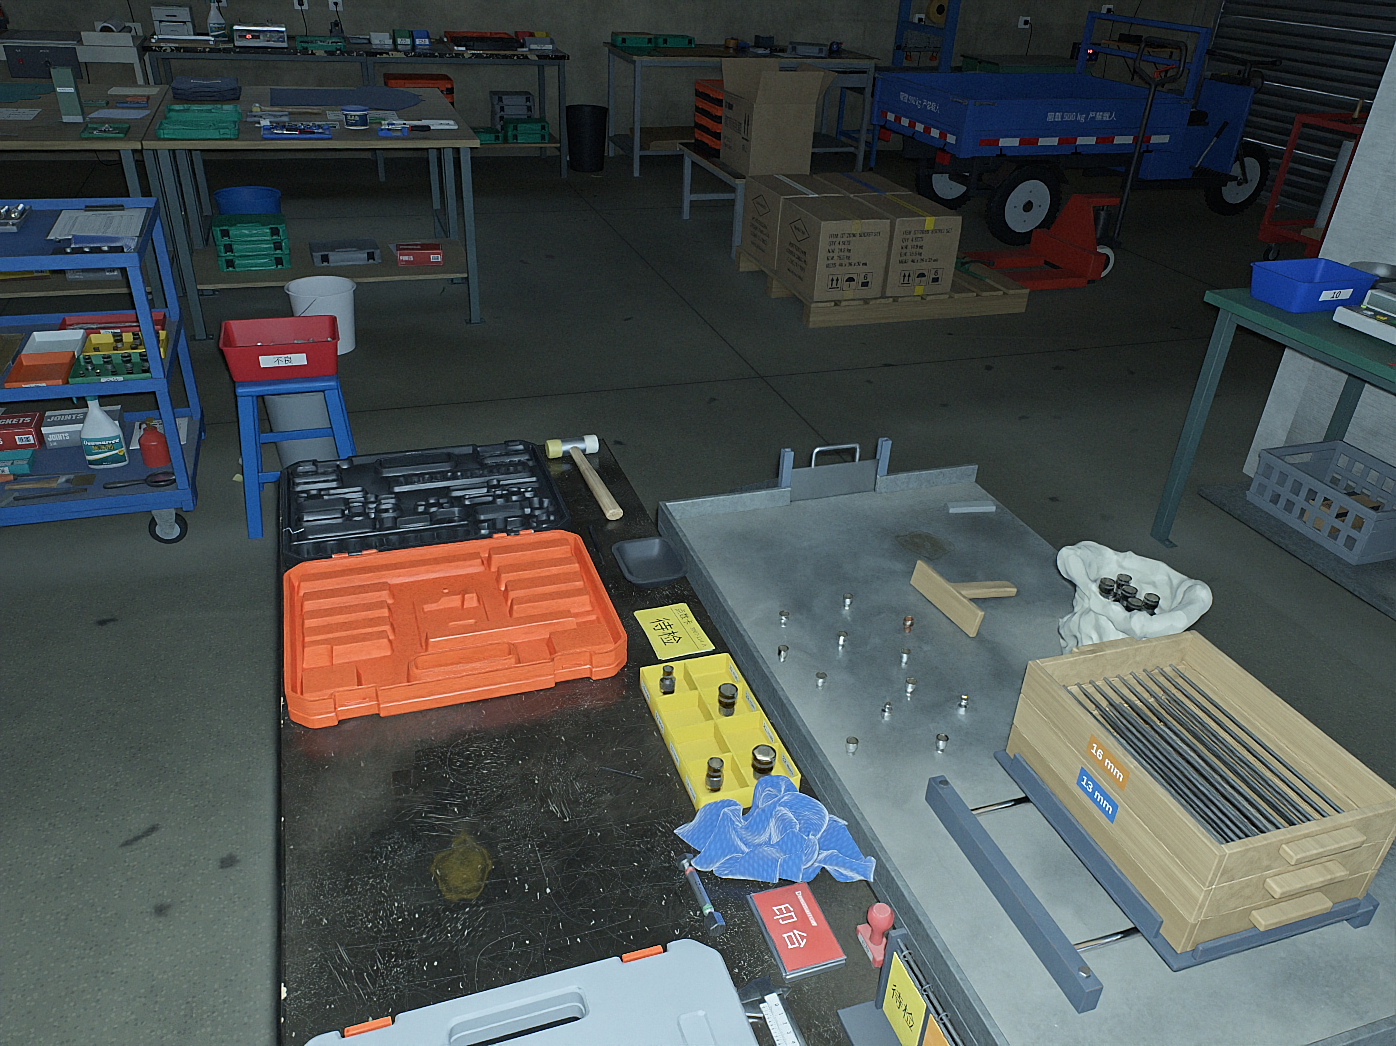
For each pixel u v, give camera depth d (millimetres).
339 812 1198
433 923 1075
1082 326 5177
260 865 2067
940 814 1406
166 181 4112
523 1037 891
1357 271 2914
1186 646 1449
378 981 1015
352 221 6172
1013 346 4880
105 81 6955
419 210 6471
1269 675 2771
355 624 1441
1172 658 1452
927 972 1220
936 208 5071
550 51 7150
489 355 4457
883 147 8978
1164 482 3727
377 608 1476
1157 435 4079
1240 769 1278
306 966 1026
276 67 7228
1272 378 4676
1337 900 1239
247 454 2996
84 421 3011
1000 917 1278
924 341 4880
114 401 3871
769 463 3703
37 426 3157
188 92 4792
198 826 2145
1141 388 4498
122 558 2977
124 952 1887
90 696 2470
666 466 3643
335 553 1587
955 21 7780
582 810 1219
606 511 1797
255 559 3007
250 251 4541
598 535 1757
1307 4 7318
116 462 3075
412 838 1170
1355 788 1235
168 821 2153
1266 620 2996
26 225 2855
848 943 1079
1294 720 1303
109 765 2281
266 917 1963
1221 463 3886
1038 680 1357
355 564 1581
